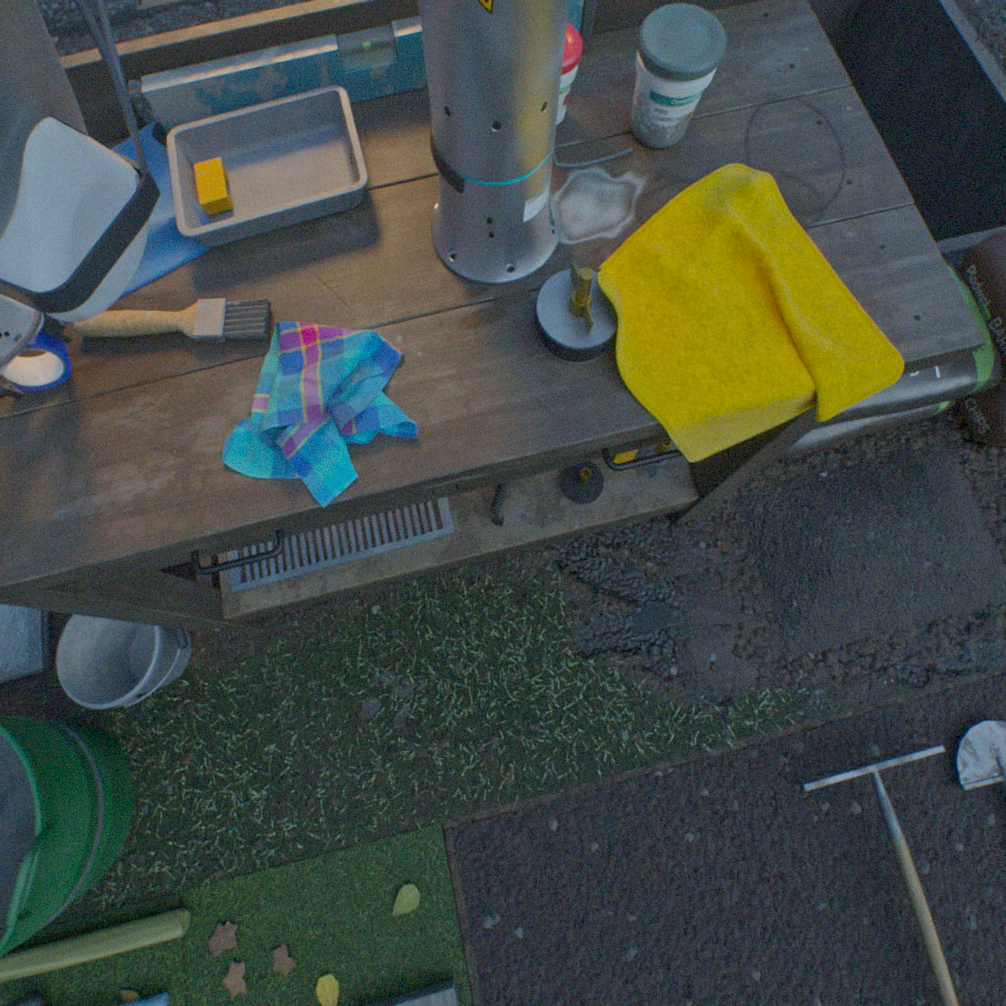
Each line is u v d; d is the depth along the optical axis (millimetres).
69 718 1287
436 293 630
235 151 688
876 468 1360
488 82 428
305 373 579
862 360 589
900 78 2042
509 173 510
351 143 647
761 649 1278
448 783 1227
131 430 596
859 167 662
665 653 1287
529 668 1287
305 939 1157
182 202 628
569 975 1138
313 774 1239
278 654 1312
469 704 1270
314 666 1302
